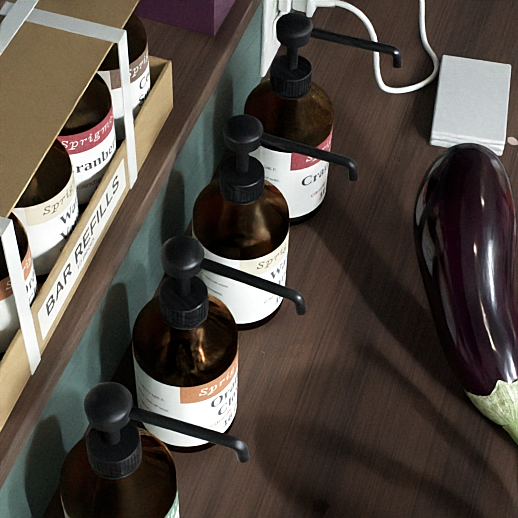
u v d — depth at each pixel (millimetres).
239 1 938
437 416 873
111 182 762
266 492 830
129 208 796
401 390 887
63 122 662
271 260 856
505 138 1060
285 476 839
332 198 1008
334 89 1095
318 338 915
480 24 1159
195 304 746
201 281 758
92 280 756
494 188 852
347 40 853
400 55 853
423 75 1110
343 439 859
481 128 1044
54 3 727
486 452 855
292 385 887
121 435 685
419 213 868
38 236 709
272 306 905
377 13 1166
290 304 935
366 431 864
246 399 878
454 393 887
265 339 913
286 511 821
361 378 893
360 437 860
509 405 840
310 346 910
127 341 898
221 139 1012
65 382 779
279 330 919
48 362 716
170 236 936
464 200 846
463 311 844
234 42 917
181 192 932
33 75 686
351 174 783
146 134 812
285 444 855
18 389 695
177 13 905
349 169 780
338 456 850
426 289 871
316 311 932
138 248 858
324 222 991
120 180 780
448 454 853
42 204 690
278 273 879
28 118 663
